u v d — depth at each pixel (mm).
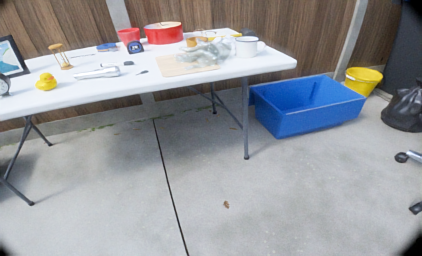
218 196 1094
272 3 1321
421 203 869
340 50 1755
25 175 1277
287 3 1342
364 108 1647
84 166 1323
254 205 1037
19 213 1042
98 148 1458
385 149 1267
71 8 1053
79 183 1211
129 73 777
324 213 967
